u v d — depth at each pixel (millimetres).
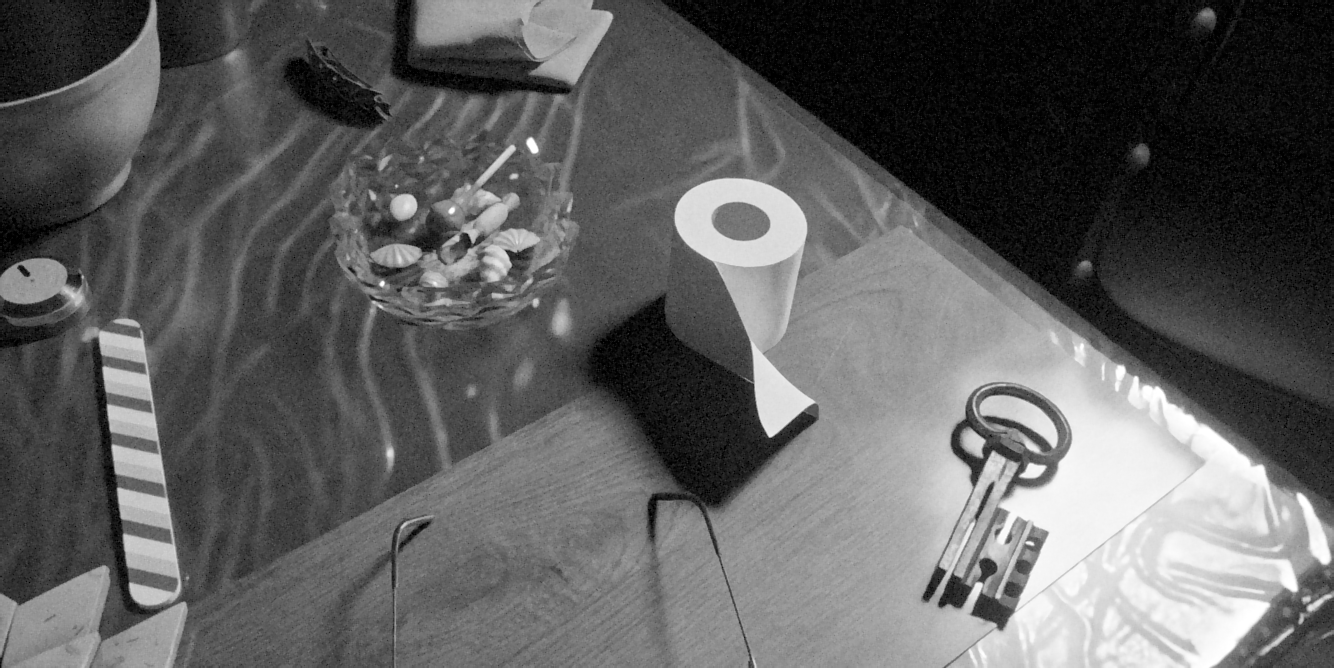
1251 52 1947
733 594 595
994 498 624
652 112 844
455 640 569
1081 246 1035
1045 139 1022
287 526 606
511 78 849
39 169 672
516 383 676
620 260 746
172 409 648
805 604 594
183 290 705
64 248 721
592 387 678
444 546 602
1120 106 962
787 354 702
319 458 634
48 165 673
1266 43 1922
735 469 645
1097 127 983
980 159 1078
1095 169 997
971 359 709
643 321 713
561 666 564
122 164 724
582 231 760
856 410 678
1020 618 599
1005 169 1062
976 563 604
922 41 1082
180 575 584
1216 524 644
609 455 646
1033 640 591
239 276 716
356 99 813
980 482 629
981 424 655
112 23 760
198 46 839
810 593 599
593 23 883
